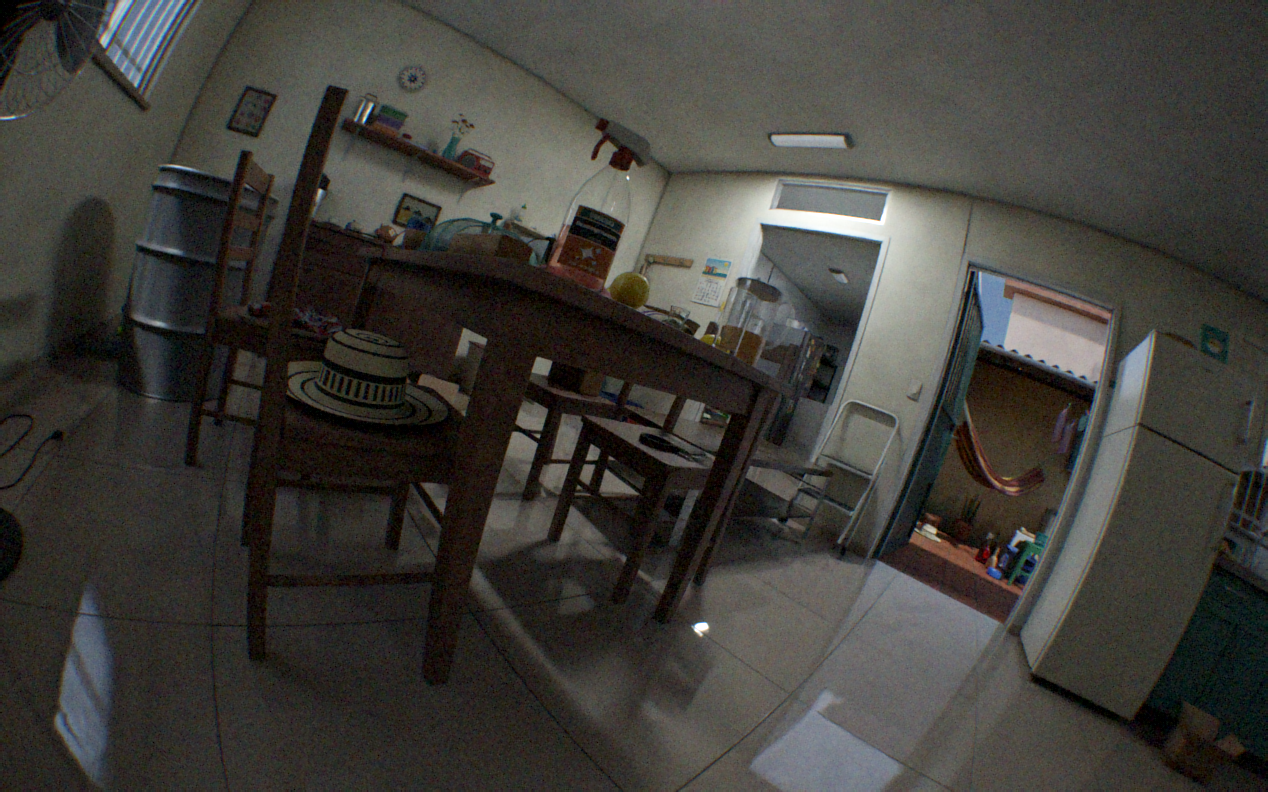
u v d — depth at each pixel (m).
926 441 2.512
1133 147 0.932
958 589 2.451
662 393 3.840
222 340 0.823
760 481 3.970
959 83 1.401
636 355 0.768
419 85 2.253
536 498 1.792
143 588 0.422
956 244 2.338
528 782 0.546
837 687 1.079
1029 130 1.381
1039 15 0.736
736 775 0.683
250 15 1.175
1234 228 0.660
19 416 0.351
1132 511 1.089
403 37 1.995
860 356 2.758
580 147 3.360
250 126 1.583
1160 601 0.895
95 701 0.184
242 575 0.642
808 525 2.460
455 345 2.854
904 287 2.581
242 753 0.324
